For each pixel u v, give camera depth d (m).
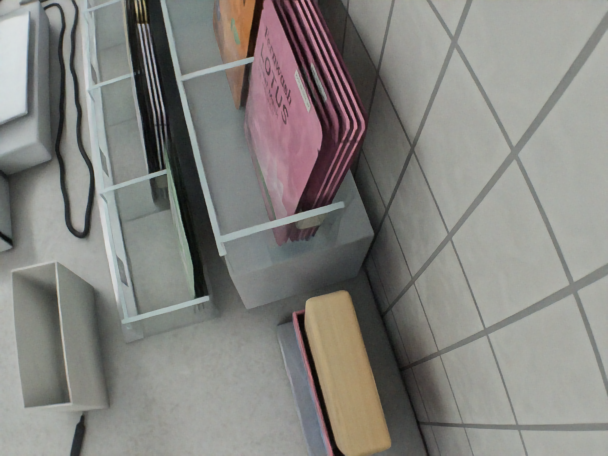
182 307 0.454
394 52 0.298
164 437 0.490
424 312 0.391
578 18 0.134
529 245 0.210
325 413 0.440
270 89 0.343
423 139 0.297
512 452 0.275
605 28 0.124
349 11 0.353
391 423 0.500
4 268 0.548
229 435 0.494
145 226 0.570
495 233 0.240
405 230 0.383
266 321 0.536
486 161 0.229
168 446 0.487
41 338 0.480
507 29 0.176
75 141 0.607
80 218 0.572
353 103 0.275
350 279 0.553
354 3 0.337
